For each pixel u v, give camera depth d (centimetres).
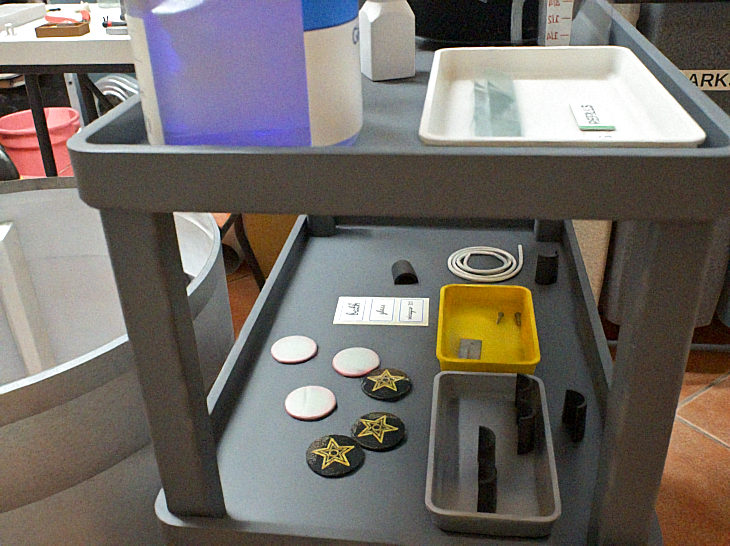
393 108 62.7
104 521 85.7
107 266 134.8
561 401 78.8
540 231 112.0
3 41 132.9
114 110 53.6
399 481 69.3
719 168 40.9
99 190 46.9
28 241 131.5
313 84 46.5
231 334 106.1
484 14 77.5
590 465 70.2
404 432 74.5
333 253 112.2
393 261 109.1
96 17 152.3
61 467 79.5
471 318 93.8
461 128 56.3
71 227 131.3
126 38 129.7
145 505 89.5
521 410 72.4
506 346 88.0
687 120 46.8
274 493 68.6
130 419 83.7
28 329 130.8
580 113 57.6
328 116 48.0
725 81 126.8
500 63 68.8
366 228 119.7
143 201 46.8
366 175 43.9
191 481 60.7
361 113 52.2
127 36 131.1
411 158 43.0
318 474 70.4
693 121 46.6
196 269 124.0
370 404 79.6
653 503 55.2
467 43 83.9
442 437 74.0
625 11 123.8
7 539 79.9
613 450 53.5
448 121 58.0
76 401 78.0
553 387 81.0
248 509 66.9
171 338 53.8
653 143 43.8
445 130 56.0
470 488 67.9
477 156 42.4
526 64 68.5
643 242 46.1
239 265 213.3
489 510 64.0
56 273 135.4
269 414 78.8
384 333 91.9
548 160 41.9
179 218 121.4
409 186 43.9
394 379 82.2
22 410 74.4
